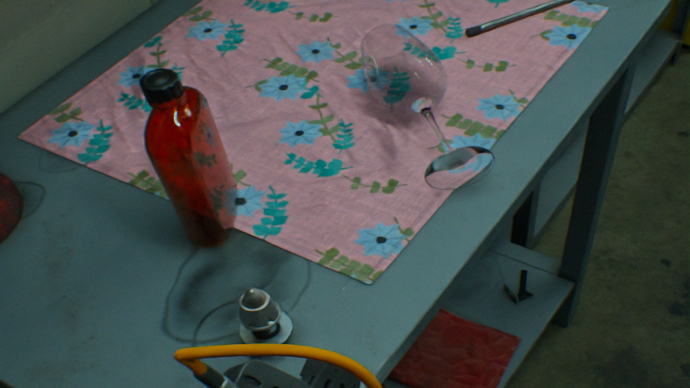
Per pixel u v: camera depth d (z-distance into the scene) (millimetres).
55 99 1010
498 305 1531
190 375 722
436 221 816
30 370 742
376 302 757
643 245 1827
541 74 951
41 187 905
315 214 837
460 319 1505
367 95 955
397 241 802
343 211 836
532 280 1562
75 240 846
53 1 1000
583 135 1949
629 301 1730
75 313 781
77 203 883
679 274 1764
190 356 436
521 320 1504
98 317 776
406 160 876
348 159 886
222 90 988
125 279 804
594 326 1697
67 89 1022
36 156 941
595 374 1622
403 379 1428
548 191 1839
